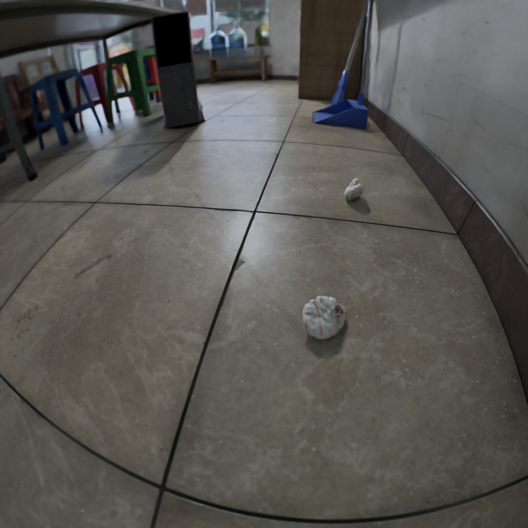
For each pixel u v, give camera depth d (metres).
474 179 0.331
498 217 0.269
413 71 0.548
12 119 0.456
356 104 0.913
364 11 0.802
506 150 0.242
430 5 0.359
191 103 0.828
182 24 0.605
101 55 3.624
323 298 0.234
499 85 0.228
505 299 0.230
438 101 0.434
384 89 0.848
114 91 1.490
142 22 1.105
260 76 3.232
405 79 0.617
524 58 0.159
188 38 0.650
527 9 0.112
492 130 0.268
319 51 1.236
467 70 0.301
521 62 0.167
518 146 0.215
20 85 1.356
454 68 0.343
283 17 2.547
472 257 0.321
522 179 0.215
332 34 1.143
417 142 0.553
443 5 0.306
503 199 0.257
